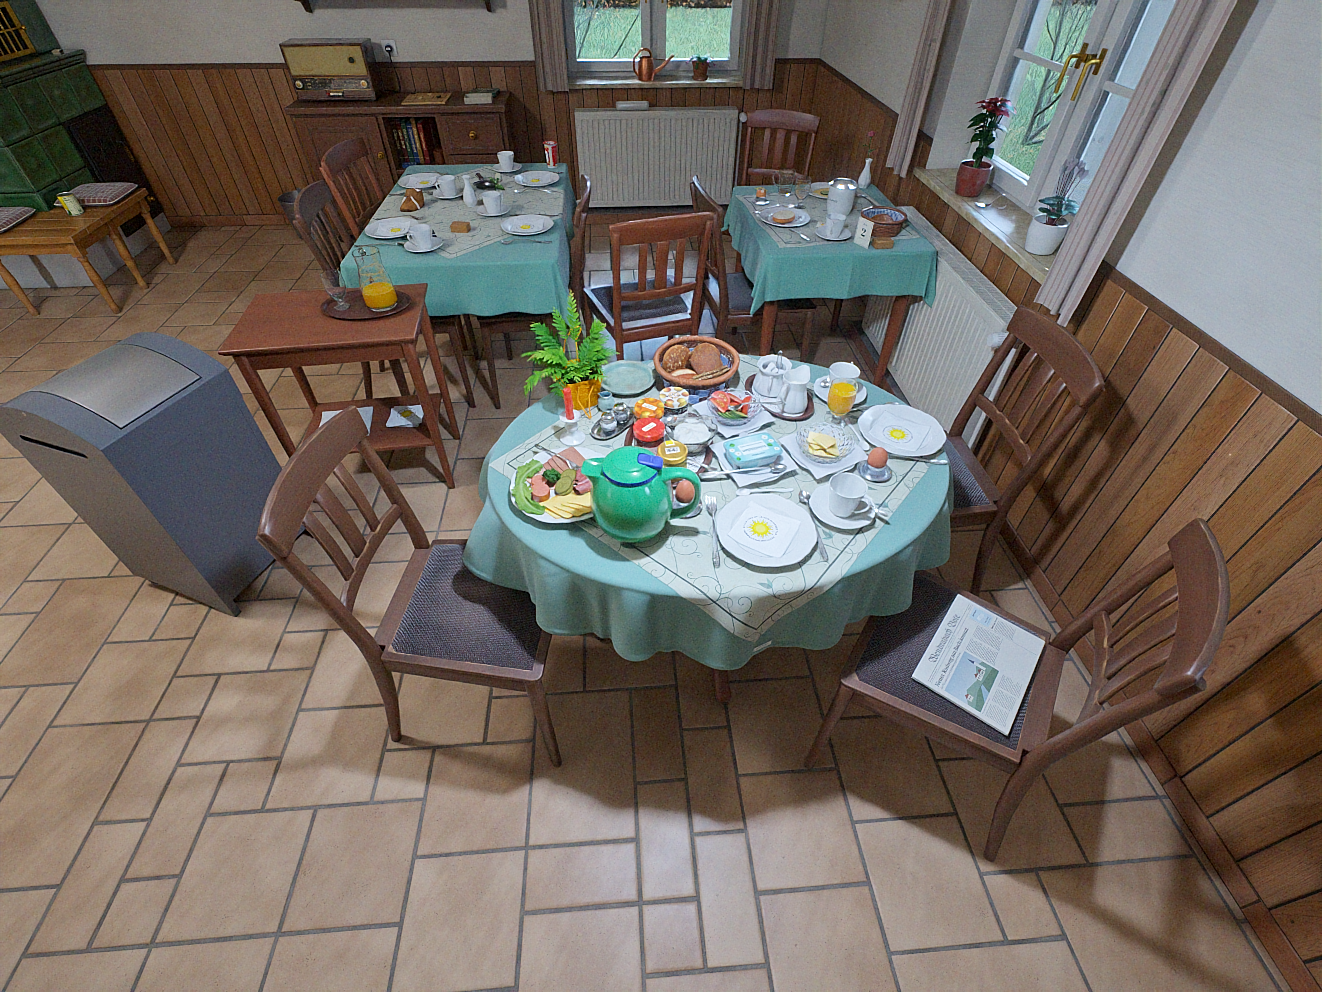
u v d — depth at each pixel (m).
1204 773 1.550
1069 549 1.983
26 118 3.373
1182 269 1.549
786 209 2.667
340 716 1.811
